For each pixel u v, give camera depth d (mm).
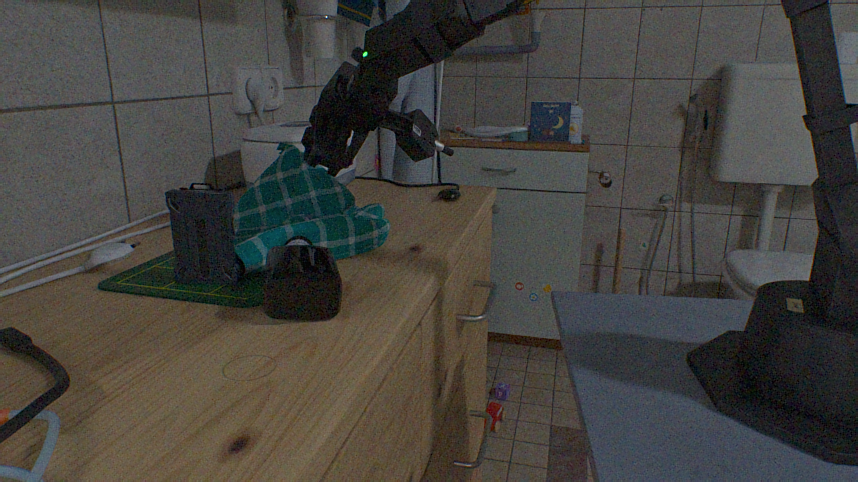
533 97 2364
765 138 2077
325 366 425
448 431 774
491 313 2283
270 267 496
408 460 569
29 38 638
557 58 2305
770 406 487
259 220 769
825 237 509
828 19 442
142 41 797
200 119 930
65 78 684
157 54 827
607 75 2279
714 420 482
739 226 2313
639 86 2263
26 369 419
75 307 522
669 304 713
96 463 322
